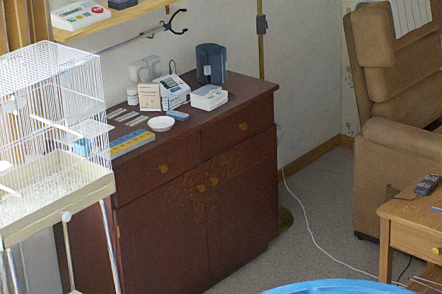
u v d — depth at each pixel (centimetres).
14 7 300.5
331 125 497.5
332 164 487.5
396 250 406.6
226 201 375.0
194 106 362.7
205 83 384.9
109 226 334.2
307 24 457.1
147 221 342.8
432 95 410.2
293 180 473.9
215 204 370.9
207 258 376.3
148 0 351.5
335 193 459.4
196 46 385.7
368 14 373.1
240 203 382.5
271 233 406.4
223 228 378.2
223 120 360.9
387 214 322.3
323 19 466.4
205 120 351.6
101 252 344.2
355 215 402.4
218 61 378.1
